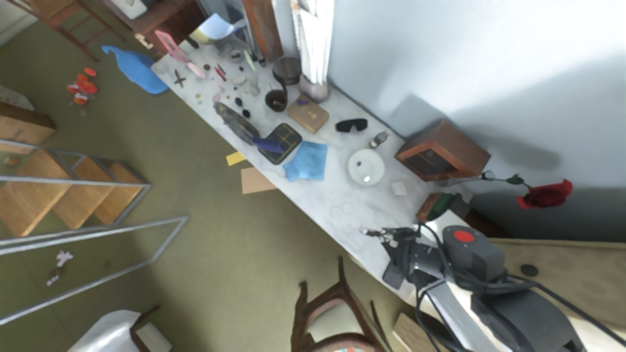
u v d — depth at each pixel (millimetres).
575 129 260
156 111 1491
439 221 451
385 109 558
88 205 1053
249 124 499
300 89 605
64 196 1064
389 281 482
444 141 386
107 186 1083
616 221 313
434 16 280
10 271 1172
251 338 1115
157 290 1171
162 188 1336
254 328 1129
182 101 1516
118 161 1333
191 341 1104
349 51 470
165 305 1150
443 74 345
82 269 1190
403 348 1112
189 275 1197
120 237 1247
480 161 376
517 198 304
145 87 1411
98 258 1210
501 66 269
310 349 612
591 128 245
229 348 1099
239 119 446
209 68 646
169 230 1265
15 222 817
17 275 1167
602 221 334
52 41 1675
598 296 219
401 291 486
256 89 601
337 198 545
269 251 1243
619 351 201
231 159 1396
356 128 560
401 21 321
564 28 195
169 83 635
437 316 838
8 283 1153
